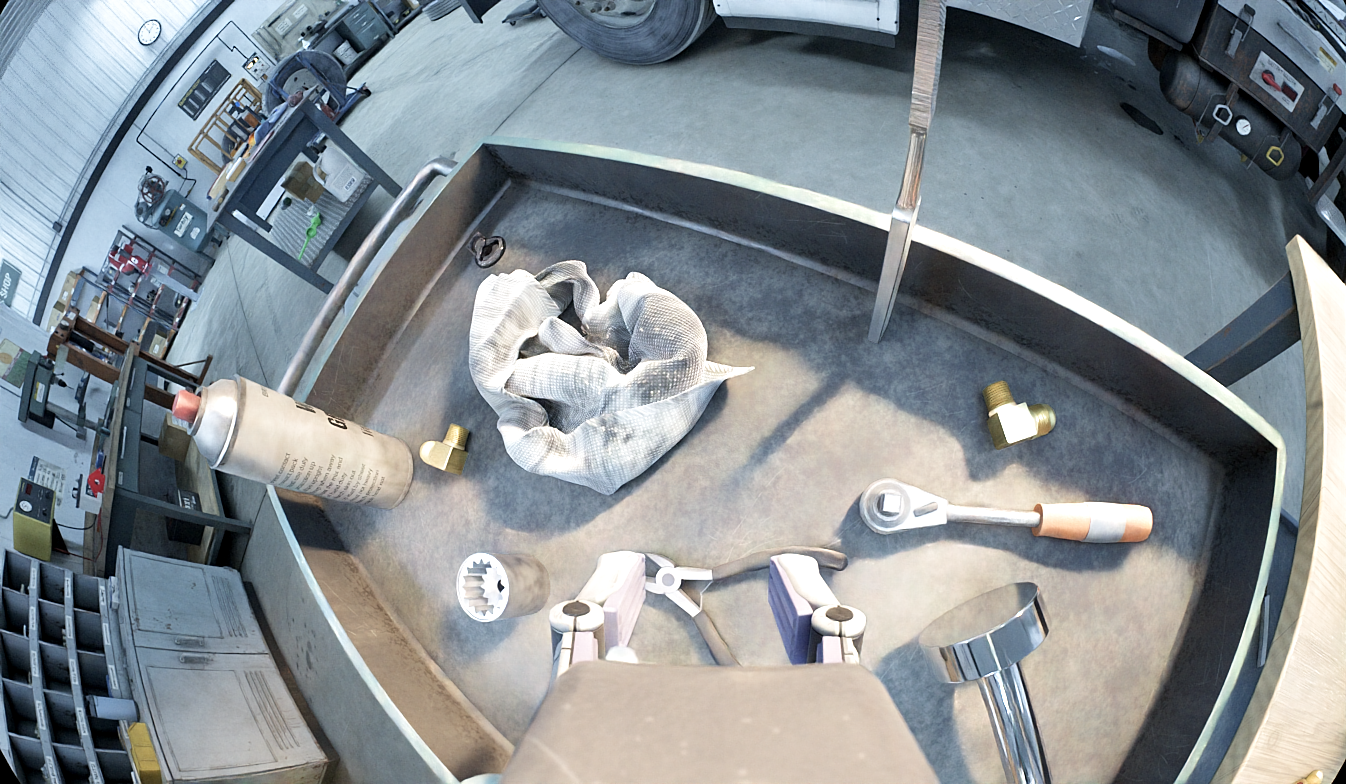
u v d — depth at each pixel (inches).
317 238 68.49
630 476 9.97
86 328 55.52
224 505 70.96
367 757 39.49
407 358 15.01
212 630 39.37
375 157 101.69
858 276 10.74
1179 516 5.97
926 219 44.78
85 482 30.83
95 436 49.31
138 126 92.55
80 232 81.13
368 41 178.71
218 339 108.16
